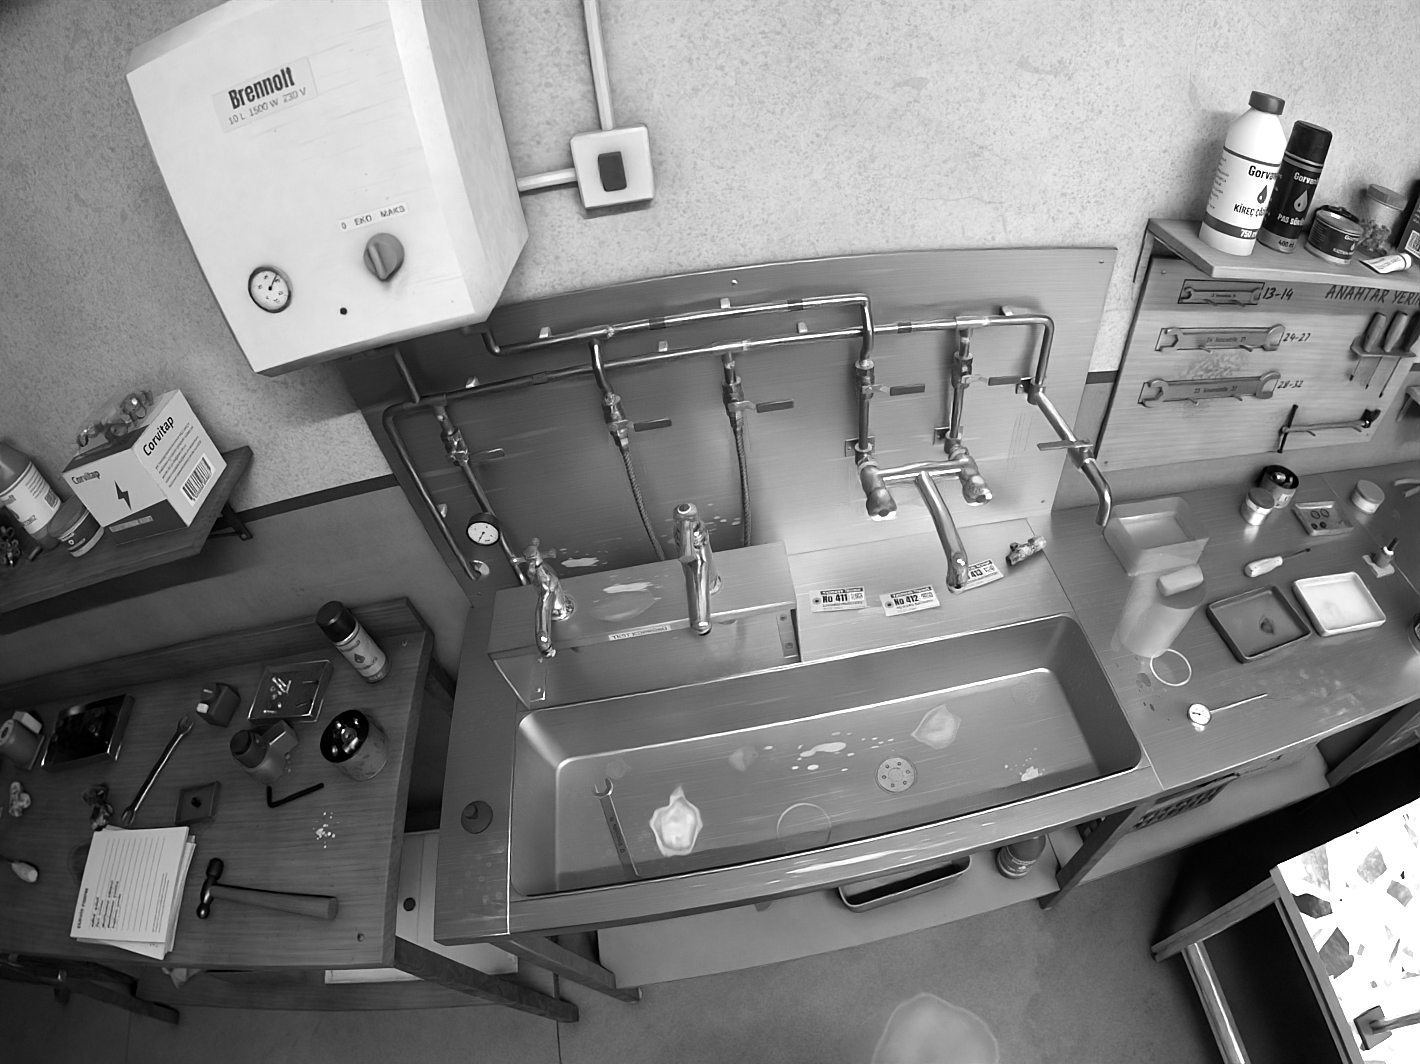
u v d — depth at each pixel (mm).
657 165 683
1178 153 808
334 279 475
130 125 390
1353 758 1572
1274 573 1244
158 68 271
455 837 843
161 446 579
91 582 577
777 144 702
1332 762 1698
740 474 1018
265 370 507
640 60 588
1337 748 1675
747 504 1050
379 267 465
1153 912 1644
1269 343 1091
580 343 785
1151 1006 1480
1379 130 810
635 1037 1394
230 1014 1210
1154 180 836
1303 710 1037
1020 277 909
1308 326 1091
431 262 500
